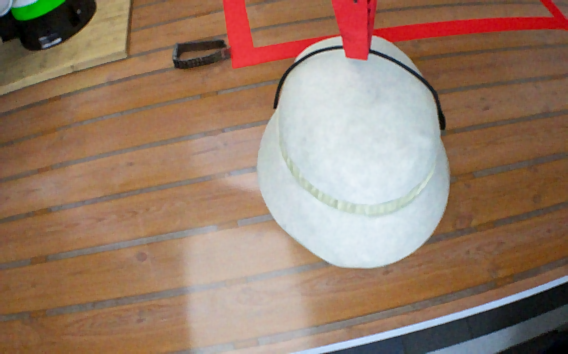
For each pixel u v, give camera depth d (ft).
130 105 2.023
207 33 2.248
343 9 1.166
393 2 2.298
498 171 1.709
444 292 1.478
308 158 1.383
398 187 1.342
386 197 1.367
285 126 1.468
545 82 1.950
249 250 1.612
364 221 1.453
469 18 2.211
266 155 1.702
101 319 1.505
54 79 2.181
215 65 2.115
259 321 1.476
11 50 2.297
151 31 2.302
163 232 1.671
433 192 1.547
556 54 2.056
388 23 2.204
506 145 1.771
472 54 2.061
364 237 1.481
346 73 1.388
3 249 1.674
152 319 1.498
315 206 1.494
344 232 1.490
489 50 2.074
